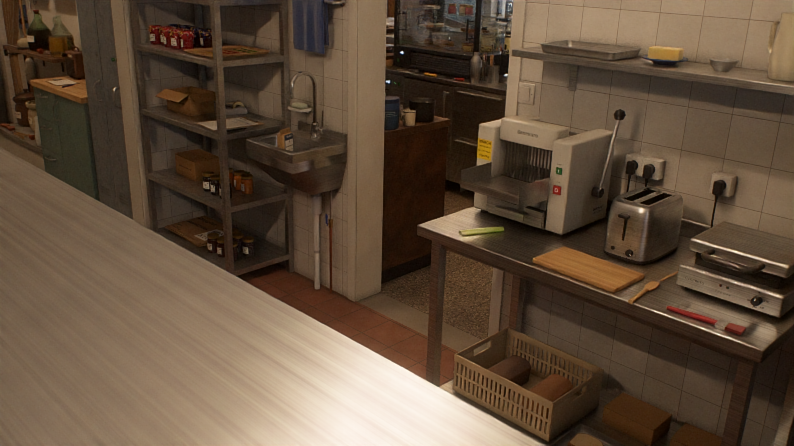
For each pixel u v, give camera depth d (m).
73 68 5.660
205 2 3.736
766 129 2.399
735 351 1.963
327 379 0.437
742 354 1.951
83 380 0.430
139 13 4.419
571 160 2.517
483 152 2.770
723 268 2.166
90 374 0.436
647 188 2.550
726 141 2.498
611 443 2.692
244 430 0.389
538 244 2.564
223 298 0.533
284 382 0.433
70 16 5.995
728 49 2.426
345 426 0.394
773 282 2.073
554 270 2.354
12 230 0.649
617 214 2.414
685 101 2.567
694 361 2.766
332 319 3.952
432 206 4.521
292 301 4.141
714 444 2.604
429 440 0.385
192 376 0.436
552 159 2.560
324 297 4.197
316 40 3.746
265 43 4.209
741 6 2.368
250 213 4.733
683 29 2.515
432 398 0.421
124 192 4.963
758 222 2.484
